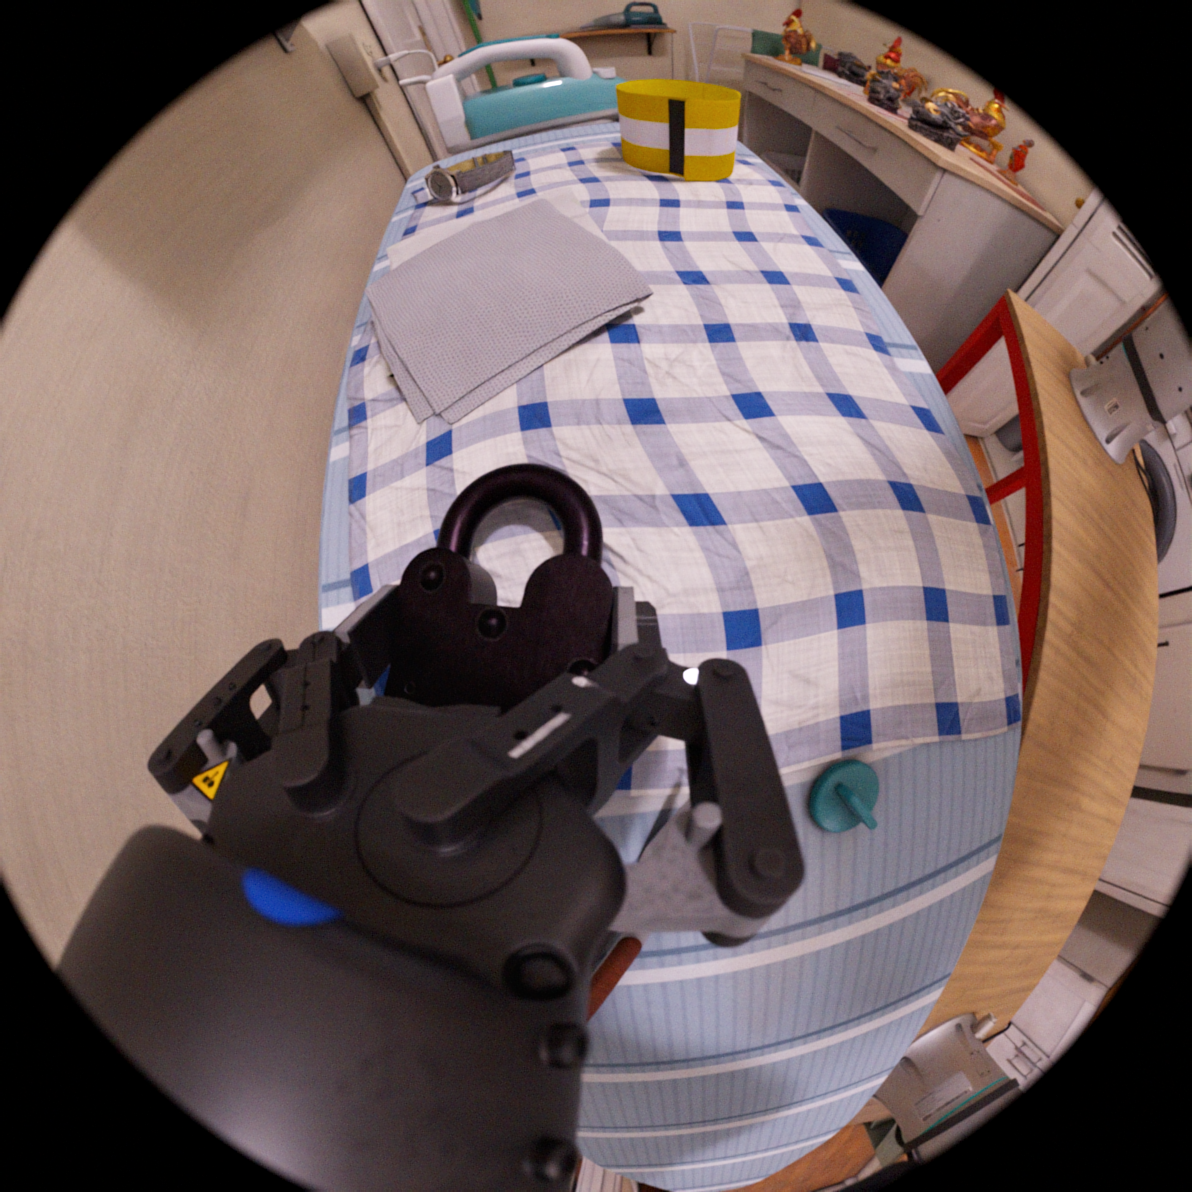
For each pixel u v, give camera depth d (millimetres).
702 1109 103
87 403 71
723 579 151
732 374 163
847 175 678
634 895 51
